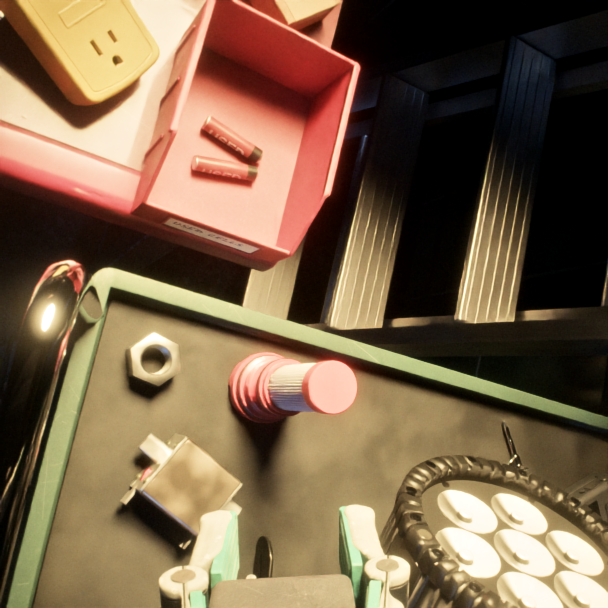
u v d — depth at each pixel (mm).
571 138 1073
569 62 1124
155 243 736
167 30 462
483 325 777
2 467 290
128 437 458
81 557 439
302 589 158
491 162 826
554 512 481
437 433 597
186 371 480
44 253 1121
